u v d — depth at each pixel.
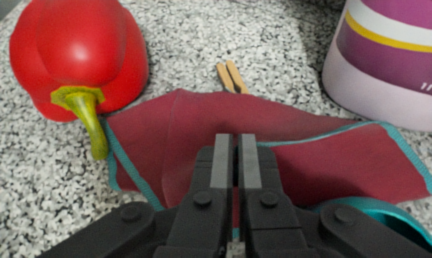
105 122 0.184
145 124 0.188
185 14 0.246
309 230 0.078
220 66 0.203
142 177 0.171
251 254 0.084
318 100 0.199
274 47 0.223
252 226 0.073
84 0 0.151
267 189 0.086
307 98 0.200
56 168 0.186
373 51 0.145
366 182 0.160
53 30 0.141
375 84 0.160
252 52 0.222
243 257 0.155
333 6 0.236
